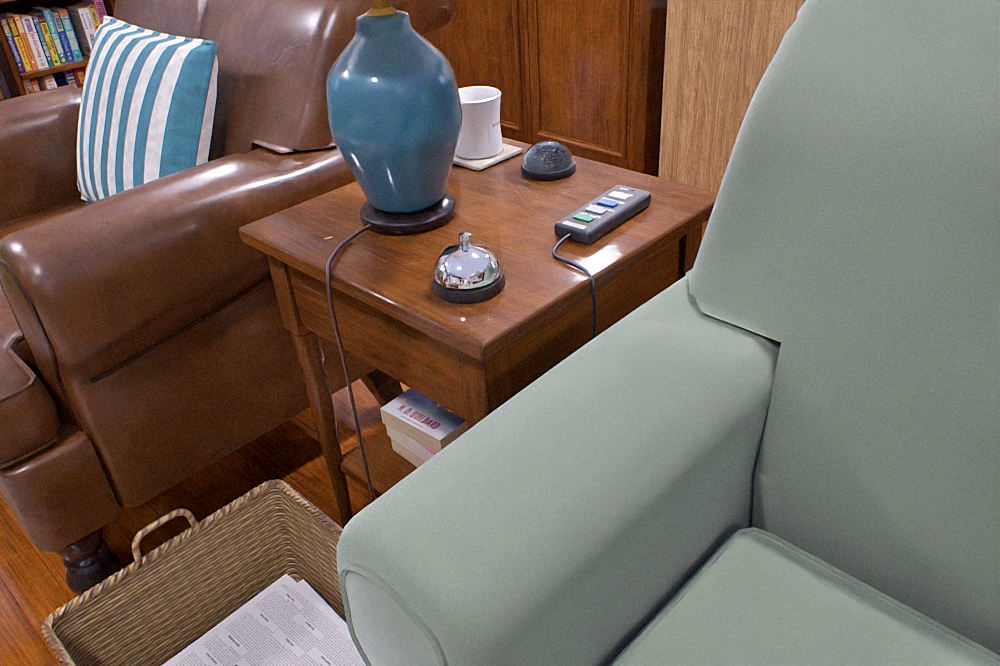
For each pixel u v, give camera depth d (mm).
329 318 1108
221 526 1234
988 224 685
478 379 902
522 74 2646
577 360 781
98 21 3060
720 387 757
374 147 982
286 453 1636
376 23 953
